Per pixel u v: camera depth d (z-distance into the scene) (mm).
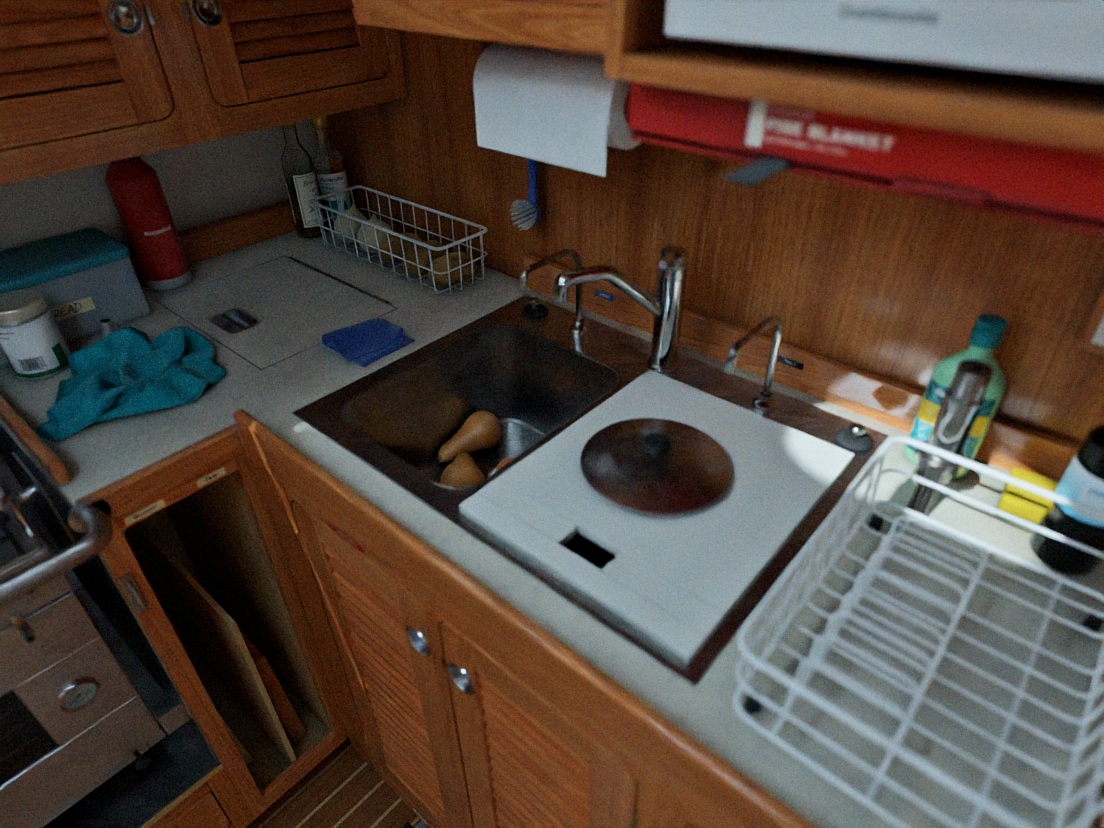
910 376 913
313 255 1436
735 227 983
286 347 1132
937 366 814
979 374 683
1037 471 846
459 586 692
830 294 935
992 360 777
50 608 876
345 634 1069
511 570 744
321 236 1520
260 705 1293
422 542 732
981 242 788
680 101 574
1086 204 428
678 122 584
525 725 770
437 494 840
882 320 904
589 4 658
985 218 775
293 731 1389
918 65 508
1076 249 732
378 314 1222
